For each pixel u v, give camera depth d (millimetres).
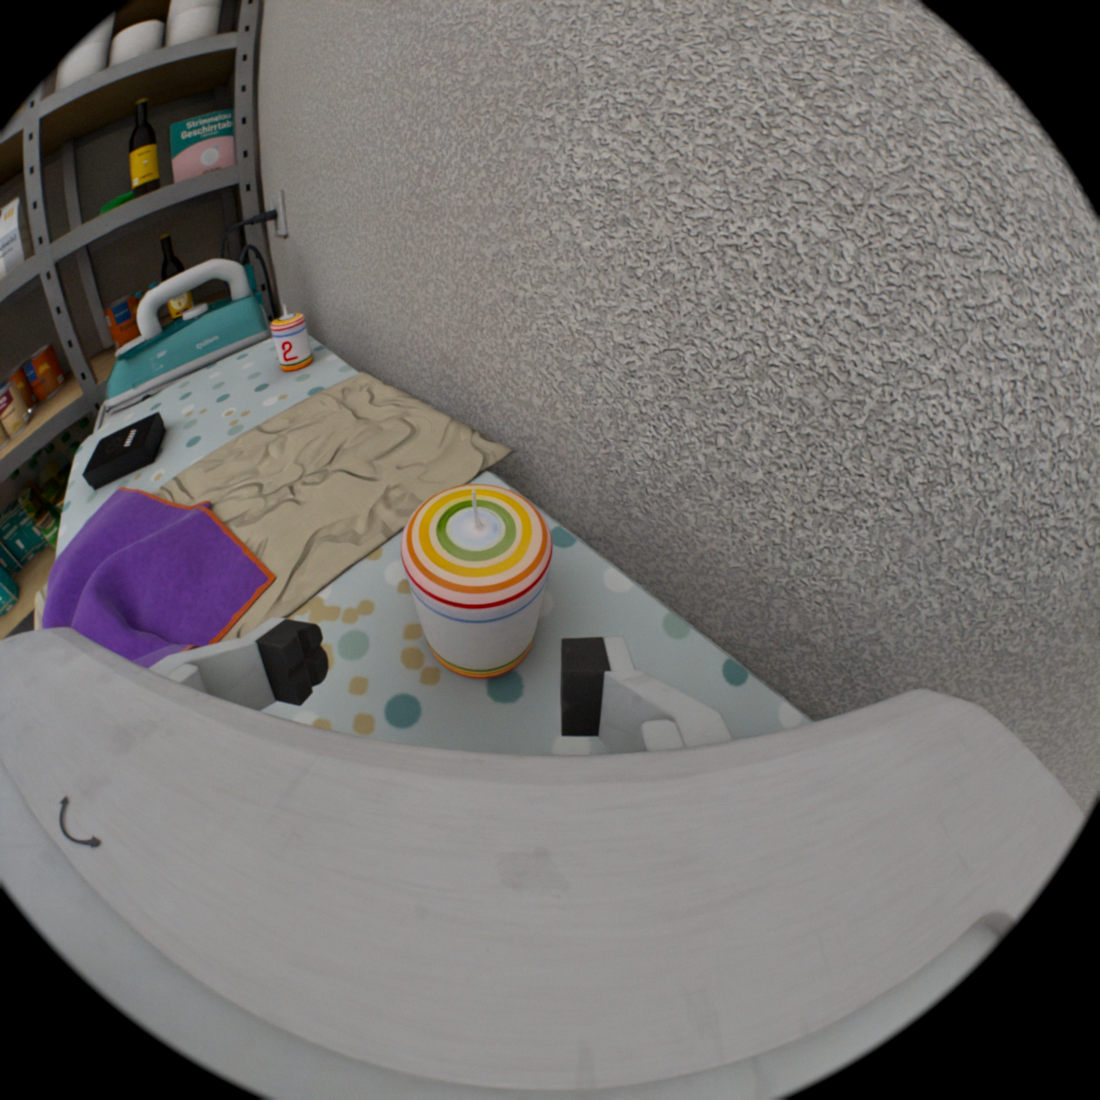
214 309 386
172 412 314
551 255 201
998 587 86
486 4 97
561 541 234
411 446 283
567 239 188
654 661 184
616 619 200
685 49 77
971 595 101
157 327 338
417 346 358
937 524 111
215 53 198
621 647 80
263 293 626
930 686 129
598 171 149
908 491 119
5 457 277
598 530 301
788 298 126
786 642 210
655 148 123
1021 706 70
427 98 176
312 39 179
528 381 274
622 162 138
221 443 279
